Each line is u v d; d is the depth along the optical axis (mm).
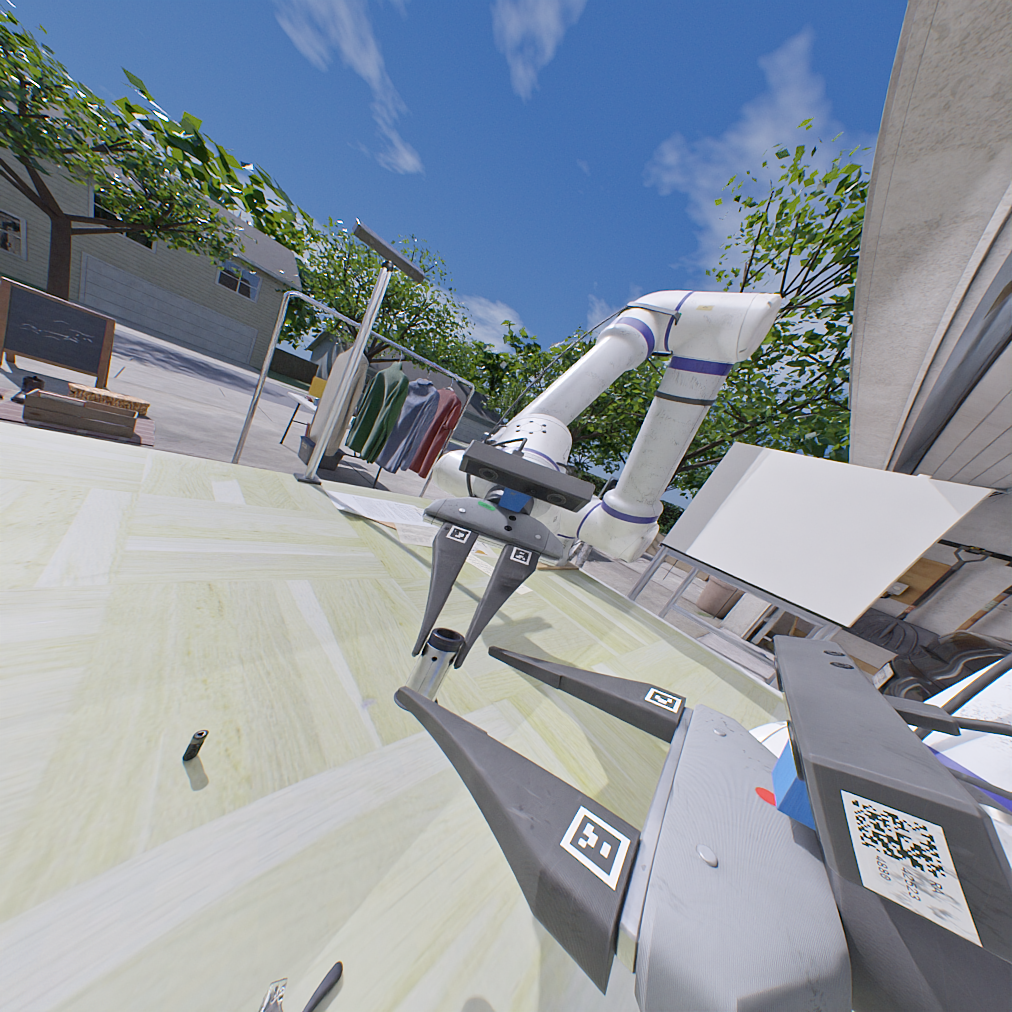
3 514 464
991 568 2993
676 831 129
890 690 1759
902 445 2184
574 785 366
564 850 121
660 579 4786
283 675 364
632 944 106
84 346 3526
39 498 516
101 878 217
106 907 210
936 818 83
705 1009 96
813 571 1731
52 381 3441
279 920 221
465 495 579
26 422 2364
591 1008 240
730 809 142
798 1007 100
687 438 771
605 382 674
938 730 133
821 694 125
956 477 2686
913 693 1613
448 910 248
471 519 334
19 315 3309
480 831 295
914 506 1565
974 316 1217
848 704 119
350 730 333
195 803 252
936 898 83
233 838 243
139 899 214
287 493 864
